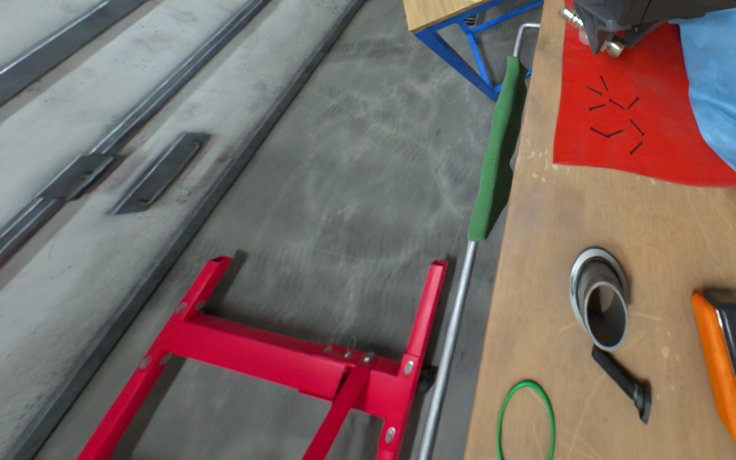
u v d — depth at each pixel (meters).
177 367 0.746
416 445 0.656
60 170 0.672
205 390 0.720
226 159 1.008
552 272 0.245
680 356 0.212
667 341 0.217
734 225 0.260
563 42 0.398
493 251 0.874
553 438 0.190
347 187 1.001
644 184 0.284
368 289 0.829
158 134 0.831
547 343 0.219
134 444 0.671
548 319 0.227
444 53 0.627
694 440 0.189
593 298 0.233
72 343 0.713
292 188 1.005
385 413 0.615
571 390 0.204
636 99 0.337
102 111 0.725
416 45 1.384
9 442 0.639
